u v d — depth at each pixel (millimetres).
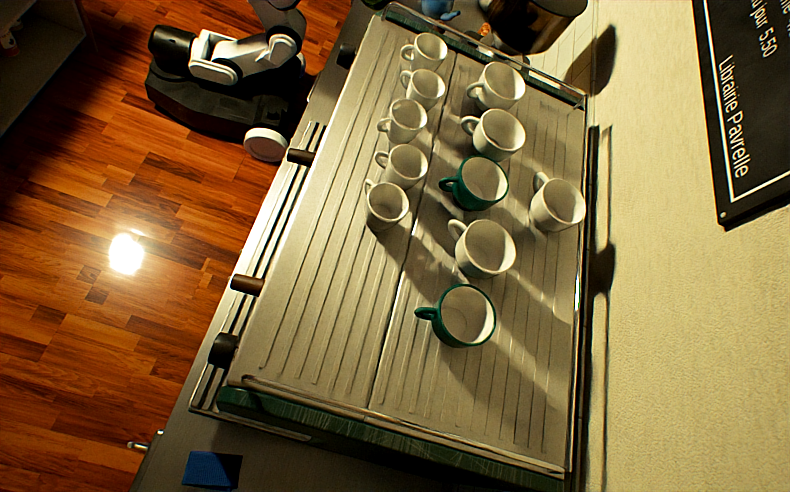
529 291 724
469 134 784
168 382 1745
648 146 787
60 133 1981
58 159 1936
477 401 625
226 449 940
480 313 639
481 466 587
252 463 944
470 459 586
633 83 900
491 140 808
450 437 551
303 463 974
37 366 1635
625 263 738
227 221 2063
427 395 608
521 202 790
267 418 573
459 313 656
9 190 1830
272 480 944
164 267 1902
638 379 629
